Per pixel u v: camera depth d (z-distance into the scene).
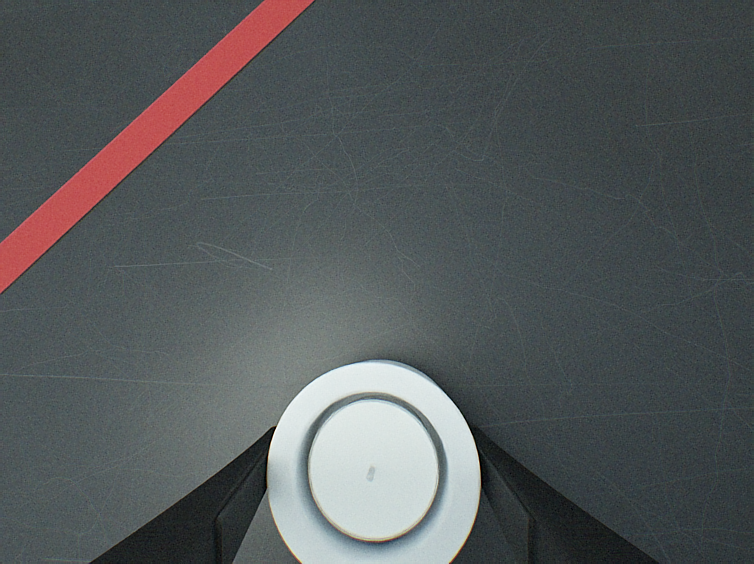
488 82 0.165
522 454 0.136
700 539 0.127
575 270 0.147
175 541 0.070
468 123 0.162
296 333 0.151
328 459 0.114
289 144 0.167
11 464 0.150
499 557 0.130
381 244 0.155
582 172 0.154
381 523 0.109
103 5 0.191
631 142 0.155
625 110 0.158
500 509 0.096
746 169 0.149
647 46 0.162
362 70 0.172
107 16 0.189
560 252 0.149
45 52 0.188
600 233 0.149
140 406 0.150
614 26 0.166
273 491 0.108
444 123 0.163
